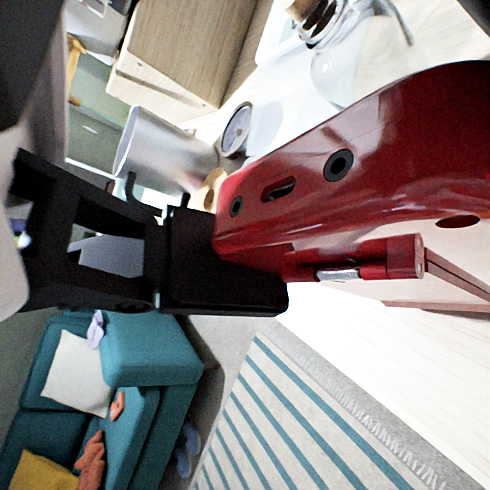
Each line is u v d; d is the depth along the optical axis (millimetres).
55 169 61
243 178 61
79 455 1736
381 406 839
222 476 1306
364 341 150
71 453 1742
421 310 132
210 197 315
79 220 72
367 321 151
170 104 457
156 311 1783
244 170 62
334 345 164
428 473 719
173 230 76
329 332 169
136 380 1210
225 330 1580
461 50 148
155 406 1286
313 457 969
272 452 1112
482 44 141
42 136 68
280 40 270
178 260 72
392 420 807
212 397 1523
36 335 1739
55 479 1538
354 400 907
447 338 121
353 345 154
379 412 839
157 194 554
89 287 58
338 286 79
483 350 111
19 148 56
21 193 63
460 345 117
